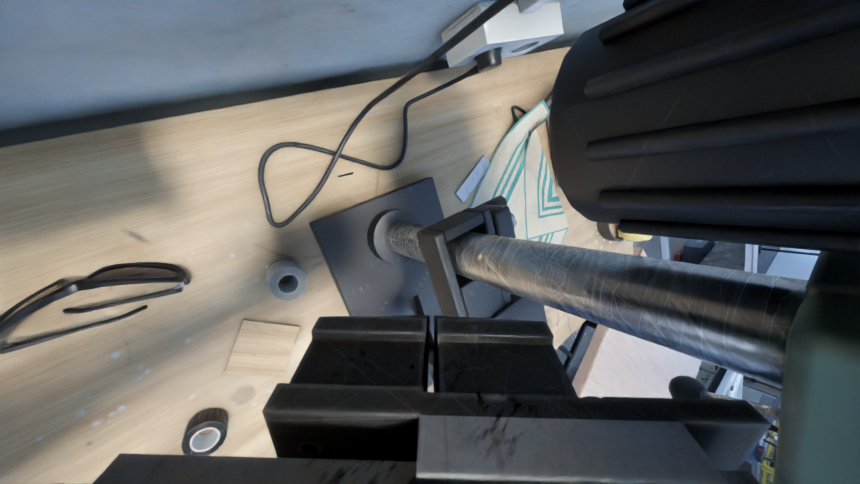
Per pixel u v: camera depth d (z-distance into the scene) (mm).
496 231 303
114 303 295
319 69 380
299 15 241
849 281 90
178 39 223
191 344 350
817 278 94
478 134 553
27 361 283
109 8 172
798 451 90
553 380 55
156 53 232
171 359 342
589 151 107
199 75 293
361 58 388
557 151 123
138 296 308
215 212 350
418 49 425
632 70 92
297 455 50
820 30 64
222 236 356
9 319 247
